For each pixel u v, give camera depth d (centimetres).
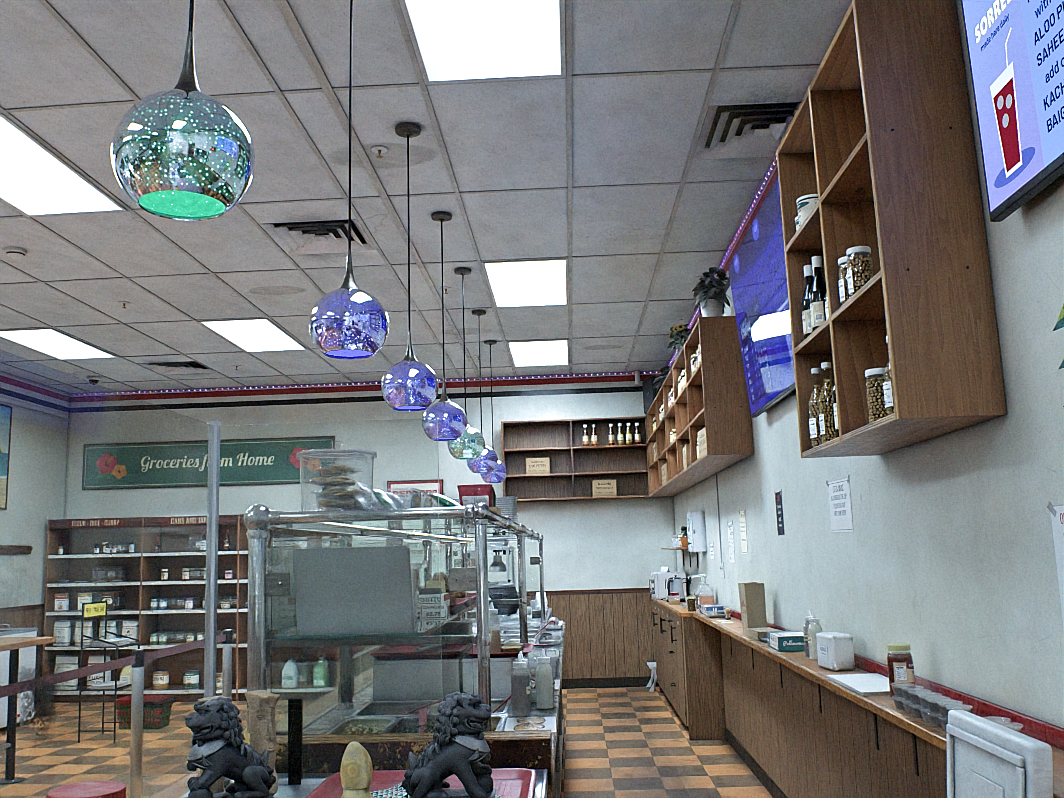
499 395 1043.8
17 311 713.3
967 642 264.9
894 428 257.5
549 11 338.5
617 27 352.0
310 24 343.1
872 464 345.2
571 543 1013.8
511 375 1041.4
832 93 305.7
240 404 1055.2
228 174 163.9
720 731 699.9
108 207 510.2
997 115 218.6
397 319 780.1
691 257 637.2
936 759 286.2
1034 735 222.6
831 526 402.2
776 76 391.9
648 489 1018.8
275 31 346.7
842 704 388.5
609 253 623.3
